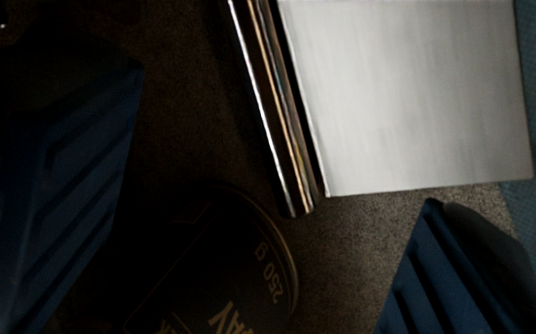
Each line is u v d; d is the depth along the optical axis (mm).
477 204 235
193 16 283
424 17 208
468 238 62
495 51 201
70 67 52
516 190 221
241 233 297
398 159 239
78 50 56
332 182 263
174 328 251
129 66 63
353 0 219
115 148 62
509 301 51
